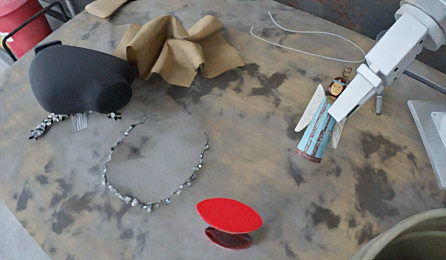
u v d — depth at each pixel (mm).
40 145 502
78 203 437
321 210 426
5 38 1260
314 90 567
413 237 239
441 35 265
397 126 513
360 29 844
